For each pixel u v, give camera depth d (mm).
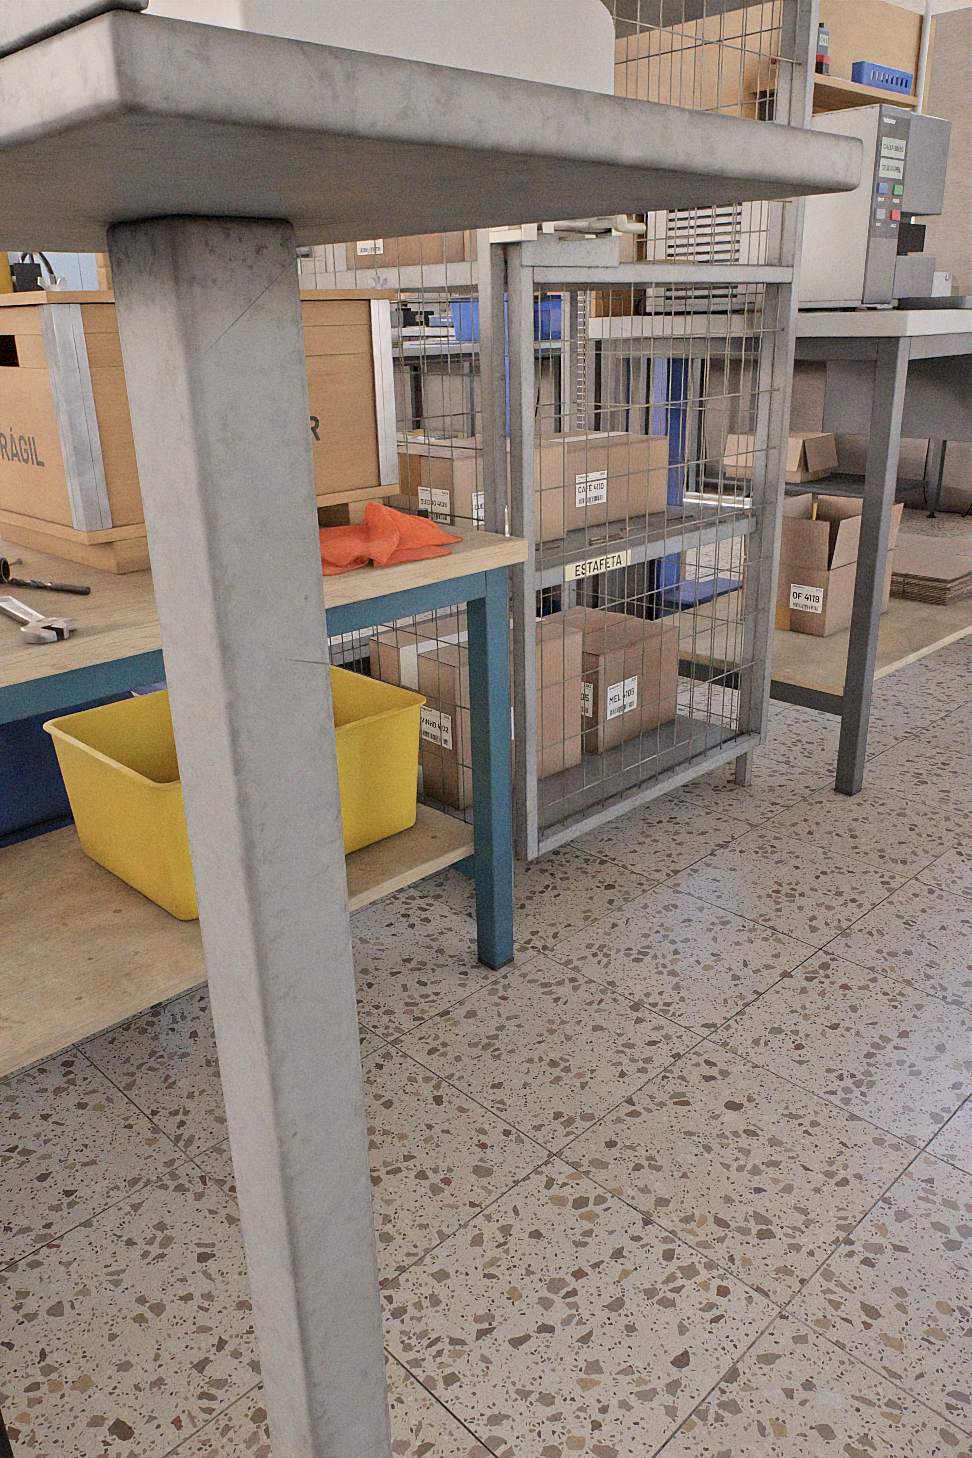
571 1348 1026
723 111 2395
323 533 1427
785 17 1742
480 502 1706
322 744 361
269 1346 454
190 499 315
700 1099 1344
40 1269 1127
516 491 1523
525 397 1475
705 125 226
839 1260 1112
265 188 235
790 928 1707
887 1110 1317
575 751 2021
